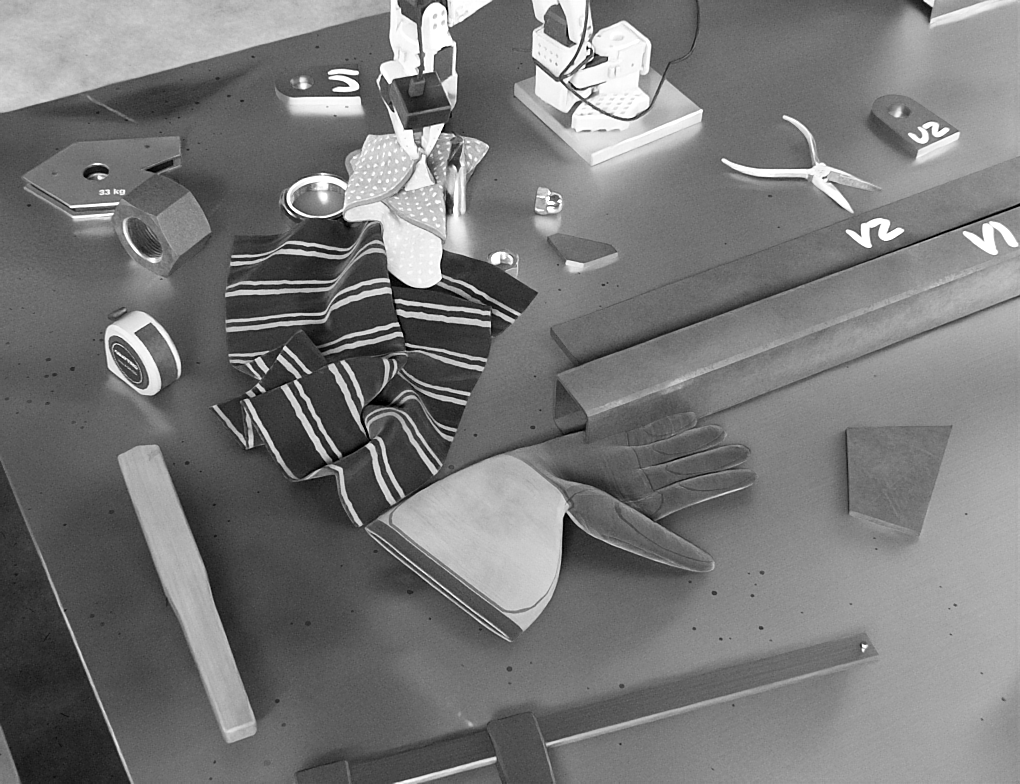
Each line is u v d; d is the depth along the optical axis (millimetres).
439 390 1433
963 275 1471
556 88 1635
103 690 1211
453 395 1429
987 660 1251
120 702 1204
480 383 1442
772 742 1195
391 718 1201
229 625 1254
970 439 1412
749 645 1255
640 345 1397
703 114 1728
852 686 1231
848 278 1462
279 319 1488
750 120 1723
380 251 1503
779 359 1412
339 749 1181
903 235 1584
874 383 1456
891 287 1455
